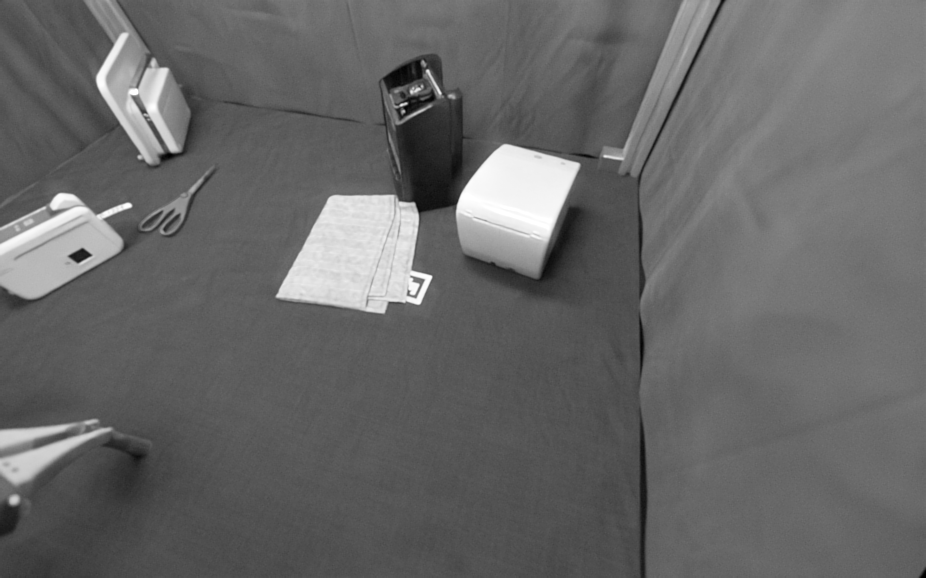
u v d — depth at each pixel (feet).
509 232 1.582
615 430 1.478
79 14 2.498
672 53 1.802
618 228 2.137
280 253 2.056
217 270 1.991
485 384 1.601
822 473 0.675
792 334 0.800
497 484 1.371
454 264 1.994
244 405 1.557
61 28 2.414
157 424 1.514
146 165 2.550
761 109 1.150
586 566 1.222
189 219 2.227
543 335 1.737
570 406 1.539
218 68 2.812
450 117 1.782
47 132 2.458
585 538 1.267
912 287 0.578
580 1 1.859
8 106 2.259
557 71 2.160
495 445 1.453
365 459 1.428
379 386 1.601
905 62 0.675
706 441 1.045
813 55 0.948
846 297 0.686
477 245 1.784
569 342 1.713
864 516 0.580
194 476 1.398
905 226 0.599
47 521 1.316
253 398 1.574
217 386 1.607
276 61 2.633
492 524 1.296
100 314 1.833
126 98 2.275
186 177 2.466
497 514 1.314
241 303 1.863
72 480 1.395
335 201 2.213
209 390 1.597
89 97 2.657
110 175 2.489
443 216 2.210
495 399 1.562
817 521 0.659
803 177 0.885
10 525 0.908
